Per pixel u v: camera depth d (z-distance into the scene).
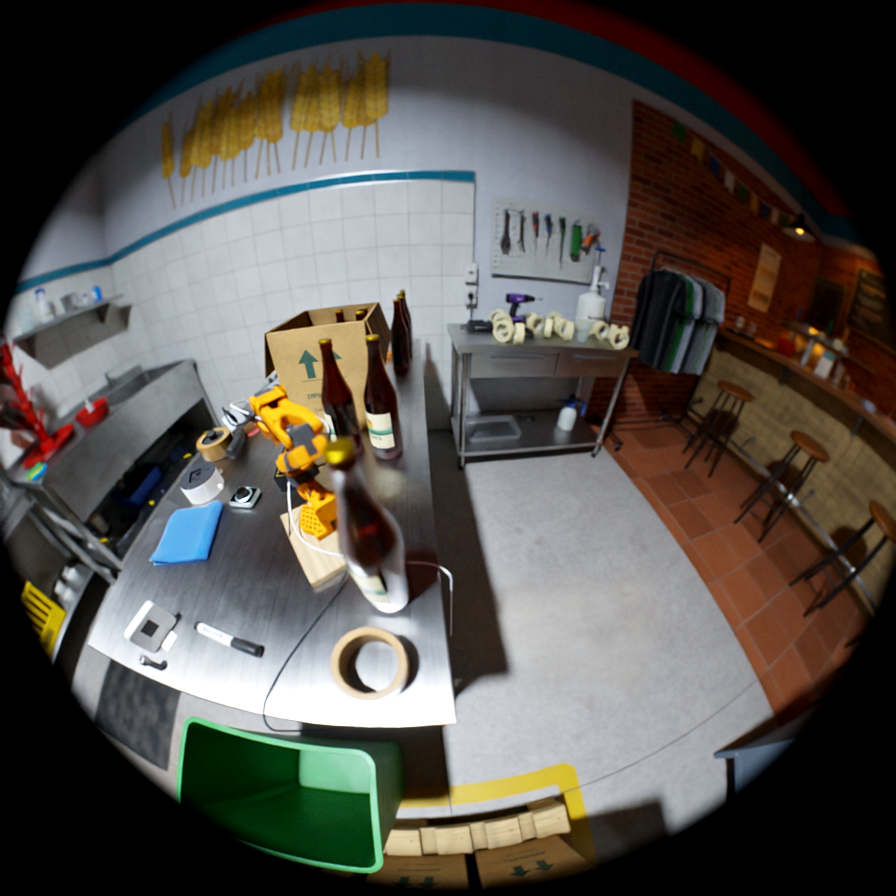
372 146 1.052
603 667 0.829
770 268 1.525
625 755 0.511
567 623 1.014
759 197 1.112
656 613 0.983
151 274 1.145
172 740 0.380
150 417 1.178
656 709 0.630
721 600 0.948
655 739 0.528
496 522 1.507
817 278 1.464
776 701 0.413
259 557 0.407
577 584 1.170
